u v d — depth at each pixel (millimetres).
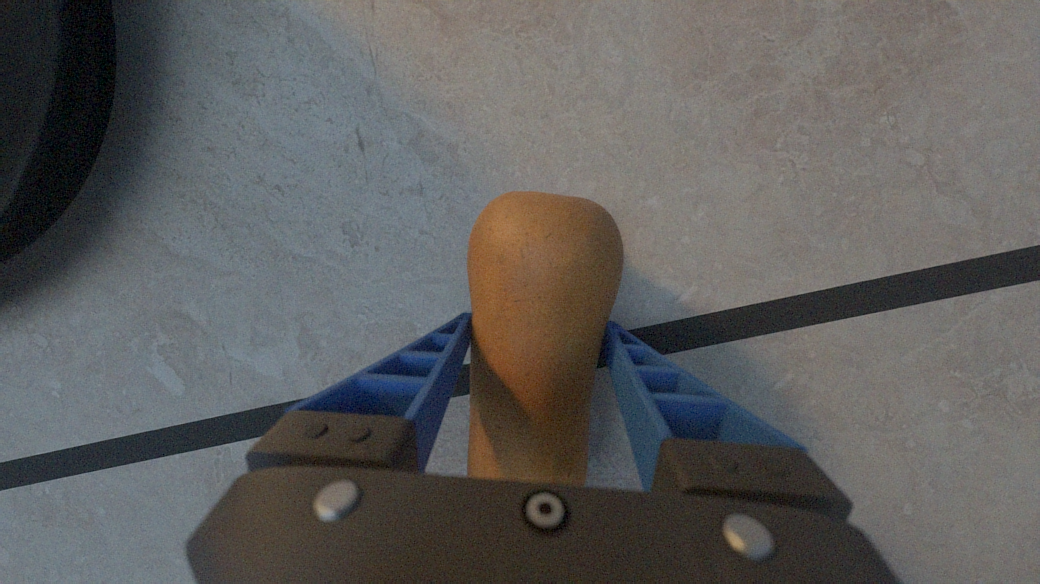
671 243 163
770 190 159
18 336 188
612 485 172
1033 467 159
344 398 92
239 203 175
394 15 165
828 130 156
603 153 162
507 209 116
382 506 52
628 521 51
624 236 164
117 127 177
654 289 165
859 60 153
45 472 191
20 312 187
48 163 160
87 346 185
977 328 157
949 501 162
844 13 152
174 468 186
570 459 128
